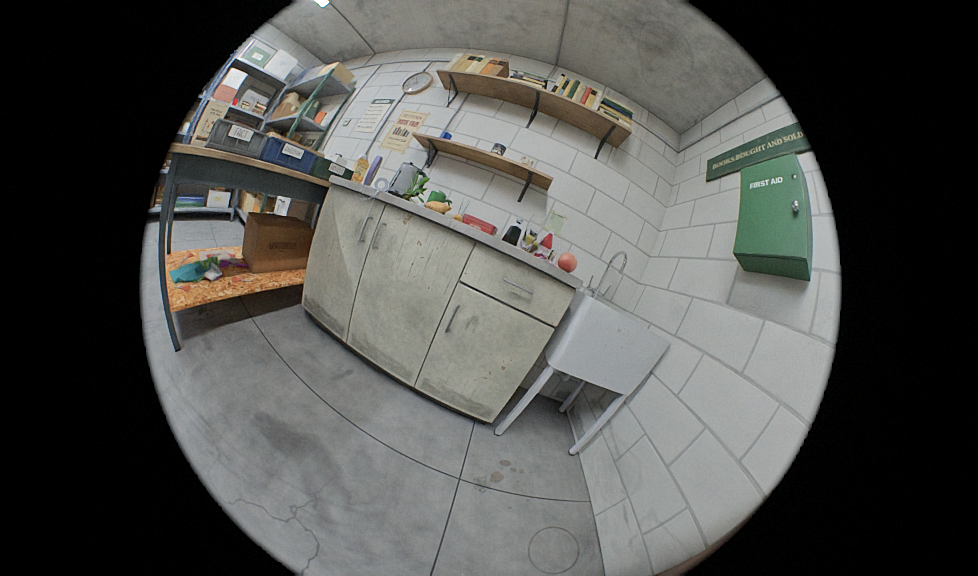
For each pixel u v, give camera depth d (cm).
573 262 72.3
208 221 68.3
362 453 49.4
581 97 86.3
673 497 23.8
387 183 83.4
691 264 76.6
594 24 41.4
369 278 81.0
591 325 73.4
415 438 68.9
